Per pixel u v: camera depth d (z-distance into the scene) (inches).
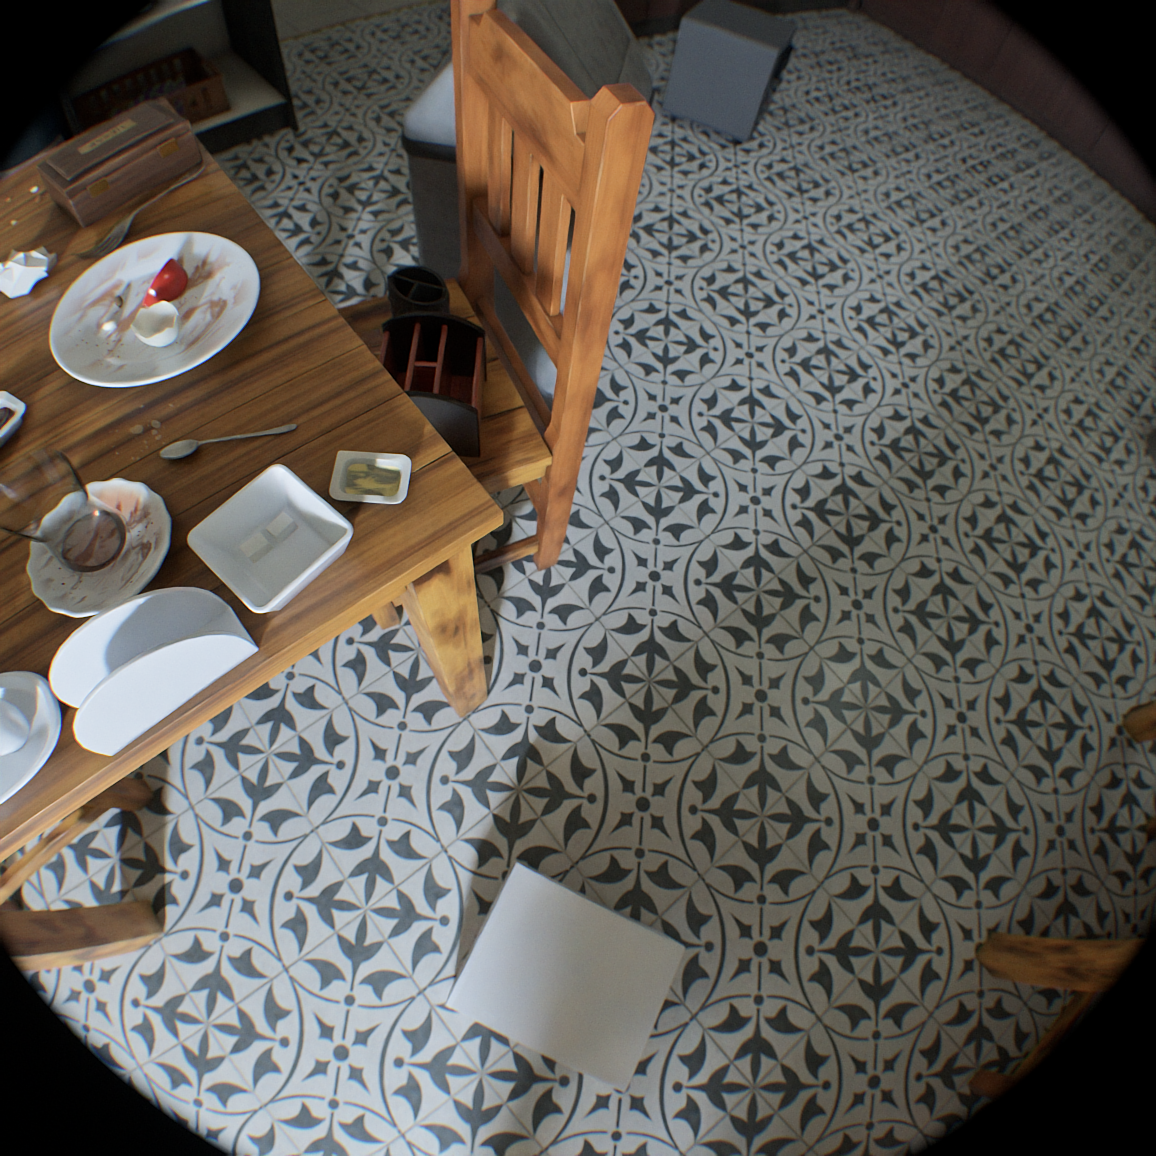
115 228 22.24
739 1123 34.76
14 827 13.25
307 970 36.40
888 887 42.34
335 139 73.64
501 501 52.89
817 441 59.69
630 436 57.44
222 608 16.02
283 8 91.56
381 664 45.70
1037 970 34.49
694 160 79.13
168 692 14.28
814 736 46.83
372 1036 35.18
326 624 16.68
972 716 48.87
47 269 20.91
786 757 45.90
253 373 20.00
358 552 17.63
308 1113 32.52
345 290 61.81
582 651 47.83
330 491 17.86
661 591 50.81
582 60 31.06
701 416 59.42
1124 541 59.23
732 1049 36.87
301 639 16.38
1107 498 61.55
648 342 62.95
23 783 13.27
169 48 68.88
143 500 16.94
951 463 60.61
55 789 13.85
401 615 47.51
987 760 47.31
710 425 59.05
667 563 52.01
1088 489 61.71
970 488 59.48
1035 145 99.61
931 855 43.61
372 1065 34.41
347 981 36.43
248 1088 32.64
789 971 39.33
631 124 18.39
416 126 34.22
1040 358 70.24
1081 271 81.26
